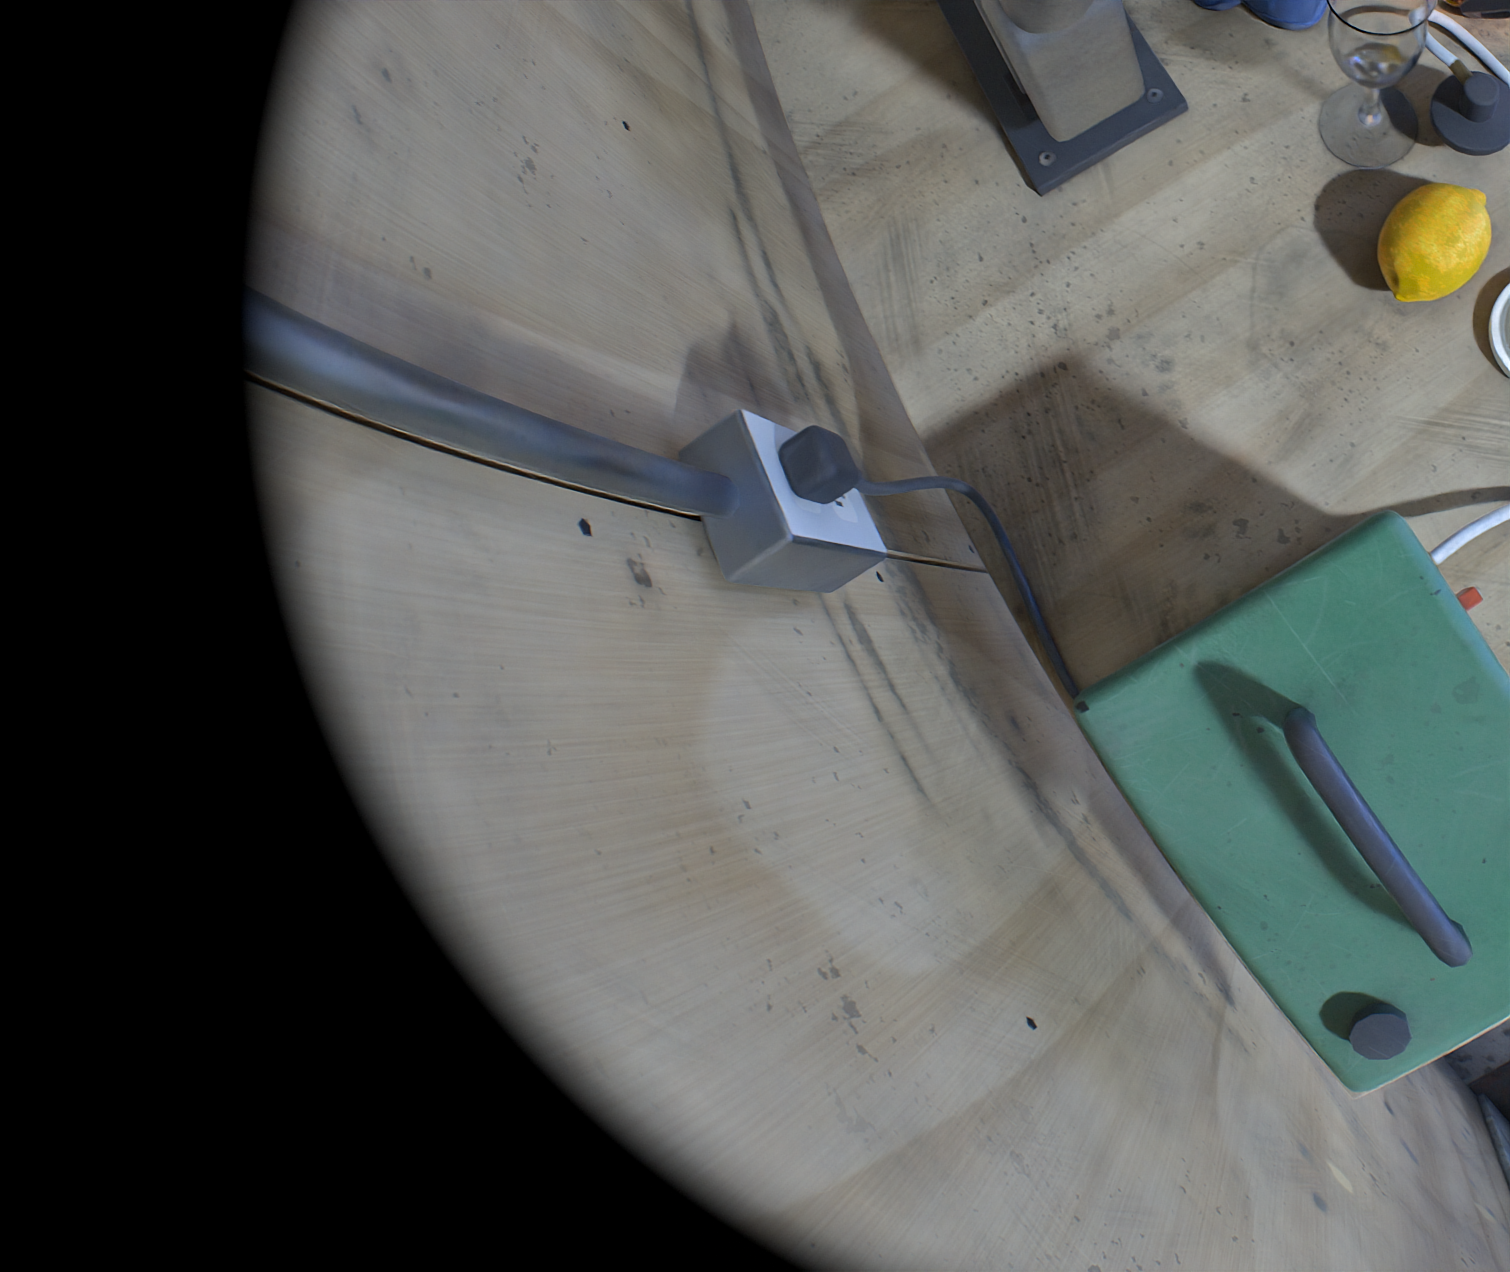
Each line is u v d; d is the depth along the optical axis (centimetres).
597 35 55.3
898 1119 25.0
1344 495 70.7
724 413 52.7
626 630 31.4
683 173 63.8
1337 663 46.5
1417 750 45.2
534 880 17.6
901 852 42.1
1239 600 48.1
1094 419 72.3
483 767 18.5
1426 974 41.6
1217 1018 63.9
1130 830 80.1
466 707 19.2
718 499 39.3
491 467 27.2
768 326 68.2
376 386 17.9
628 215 50.7
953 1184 24.0
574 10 52.0
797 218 91.1
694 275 57.9
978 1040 34.8
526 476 30.0
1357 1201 53.9
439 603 20.4
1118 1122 38.9
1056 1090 36.8
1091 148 76.9
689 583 38.7
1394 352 73.6
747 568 40.5
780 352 68.1
